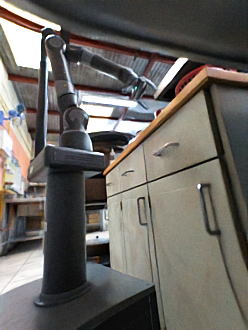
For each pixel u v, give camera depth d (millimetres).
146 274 766
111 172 1344
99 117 4724
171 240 594
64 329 467
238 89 486
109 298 568
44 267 634
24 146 4561
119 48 2924
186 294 524
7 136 2751
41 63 987
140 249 826
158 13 134
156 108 4681
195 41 159
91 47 2881
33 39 2691
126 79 1016
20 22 2463
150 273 732
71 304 560
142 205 808
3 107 2841
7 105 3147
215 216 429
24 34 2637
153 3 128
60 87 857
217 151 428
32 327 505
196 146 492
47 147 640
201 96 476
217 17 144
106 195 1562
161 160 662
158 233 680
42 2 275
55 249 626
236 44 168
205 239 454
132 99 3891
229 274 398
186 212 523
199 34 153
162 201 647
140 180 839
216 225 426
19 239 3129
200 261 470
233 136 429
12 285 1684
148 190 768
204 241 457
